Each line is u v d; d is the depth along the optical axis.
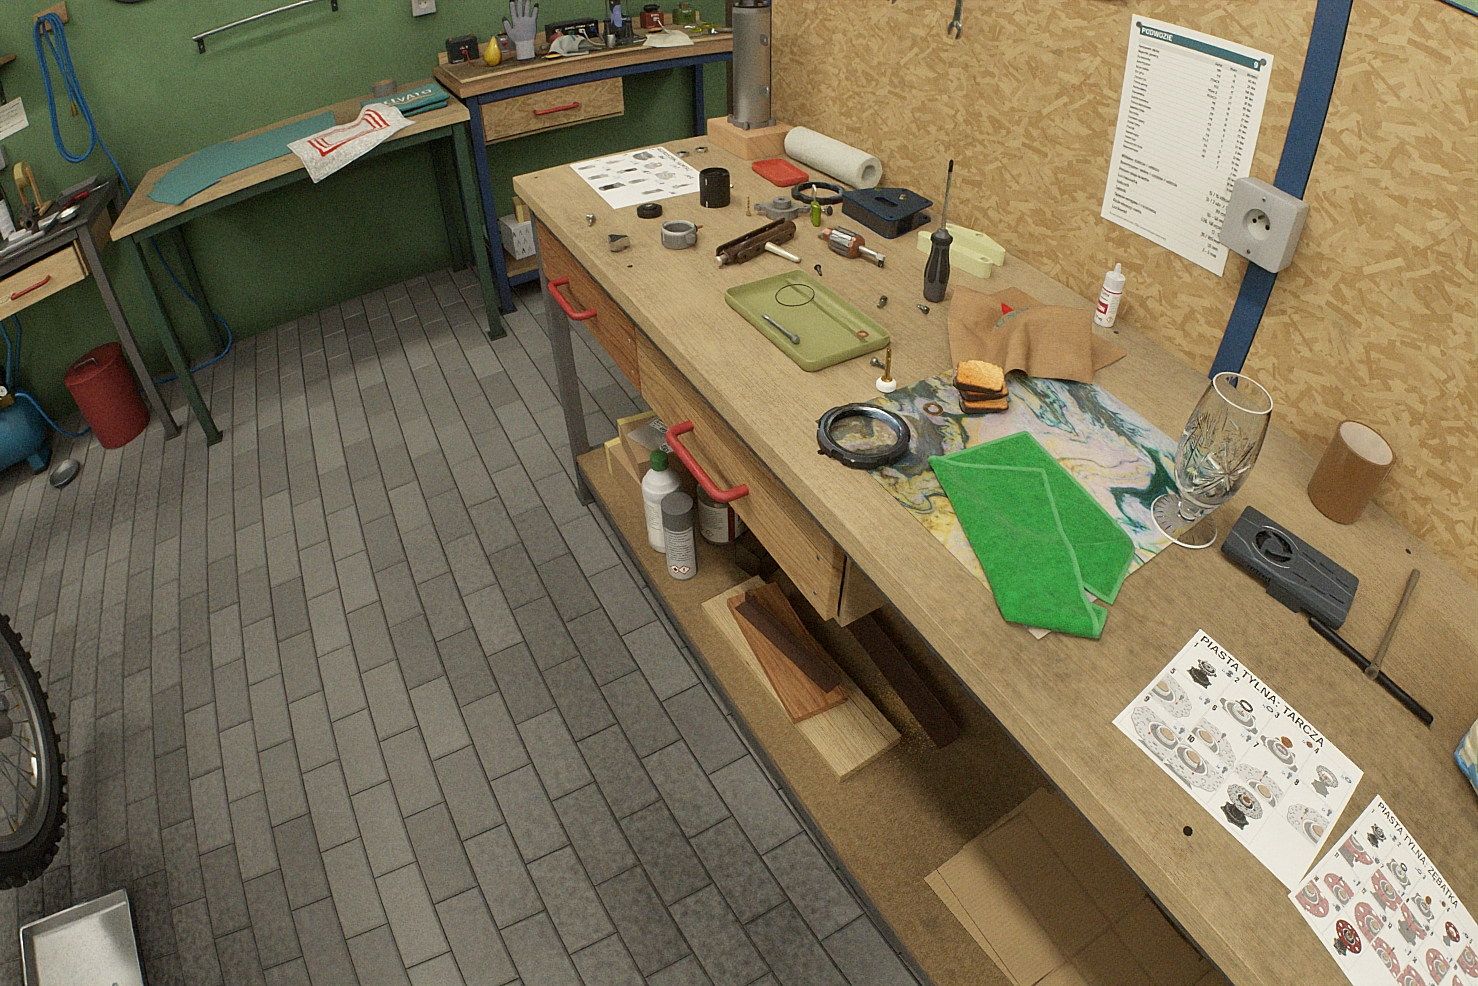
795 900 1.236
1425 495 0.659
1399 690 0.519
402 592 1.762
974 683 0.602
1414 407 0.646
